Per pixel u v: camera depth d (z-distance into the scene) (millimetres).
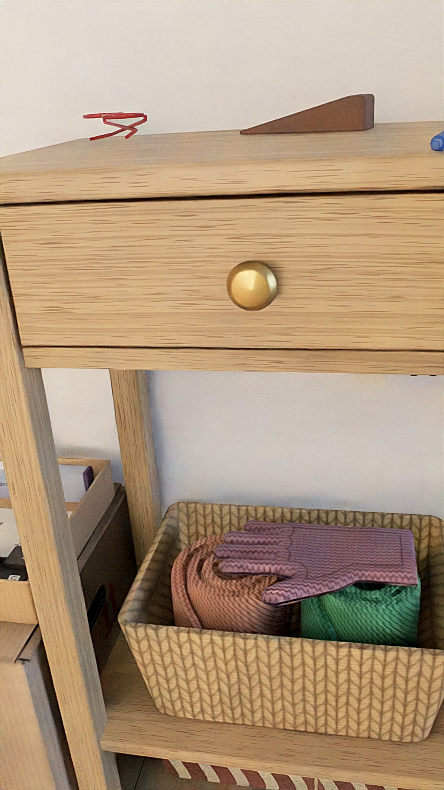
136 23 724
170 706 751
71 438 966
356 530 770
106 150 583
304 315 489
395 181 427
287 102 730
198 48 724
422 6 668
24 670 671
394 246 457
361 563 718
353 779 693
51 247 504
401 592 697
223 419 907
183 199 472
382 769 688
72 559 661
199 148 541
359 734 717
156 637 688
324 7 685
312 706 705
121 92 758
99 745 740
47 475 604
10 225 503
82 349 542
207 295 497
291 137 589
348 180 432
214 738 735
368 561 721
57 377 929
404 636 702
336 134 593
